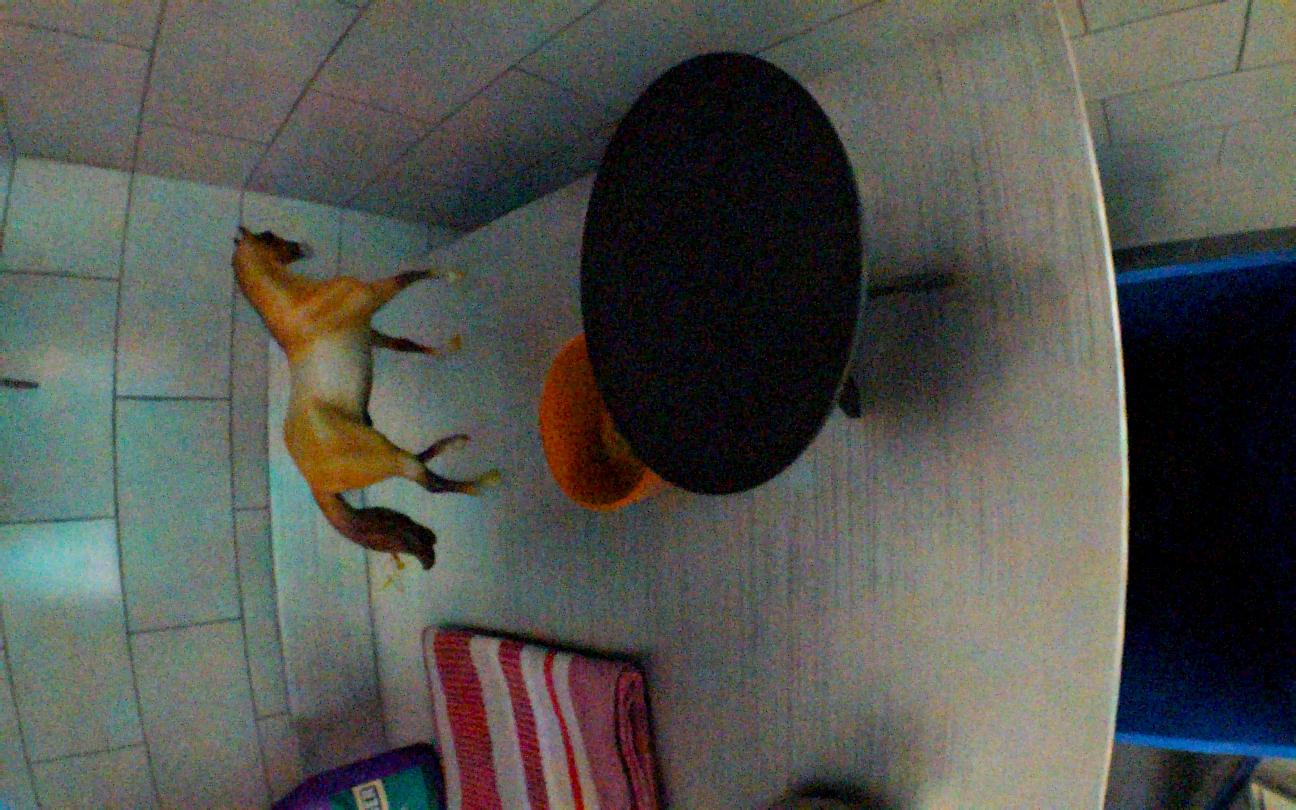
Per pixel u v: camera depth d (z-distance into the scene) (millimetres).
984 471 190
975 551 191
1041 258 178
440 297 446
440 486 350
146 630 410
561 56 346
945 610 197
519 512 370
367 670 537
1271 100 327
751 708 252
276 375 498
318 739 492
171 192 443
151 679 407
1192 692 424
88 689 367
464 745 399
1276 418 485
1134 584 718
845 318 131
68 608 366
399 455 335
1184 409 729
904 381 211
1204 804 606
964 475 195
